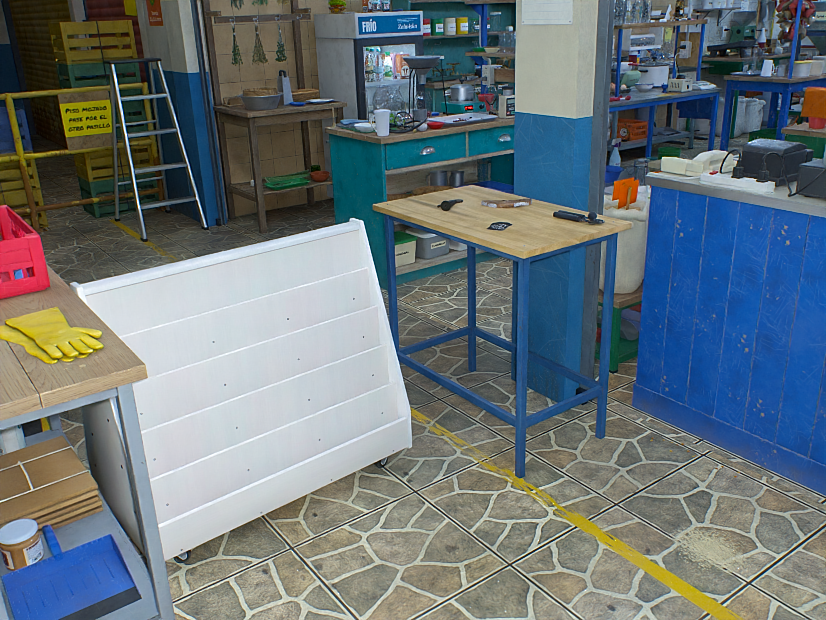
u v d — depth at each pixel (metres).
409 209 2.742
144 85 5.945
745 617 1.953
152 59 5.400
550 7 2.584
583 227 2.447
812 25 6.667
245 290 2.310
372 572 2.153
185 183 5.917
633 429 2.826
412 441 2.798
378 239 4.252
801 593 2.025
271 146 6.029
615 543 2.234
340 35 5.646
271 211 6.126
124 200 6.521
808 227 2.262
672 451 2.672
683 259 2.637
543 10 2.611
